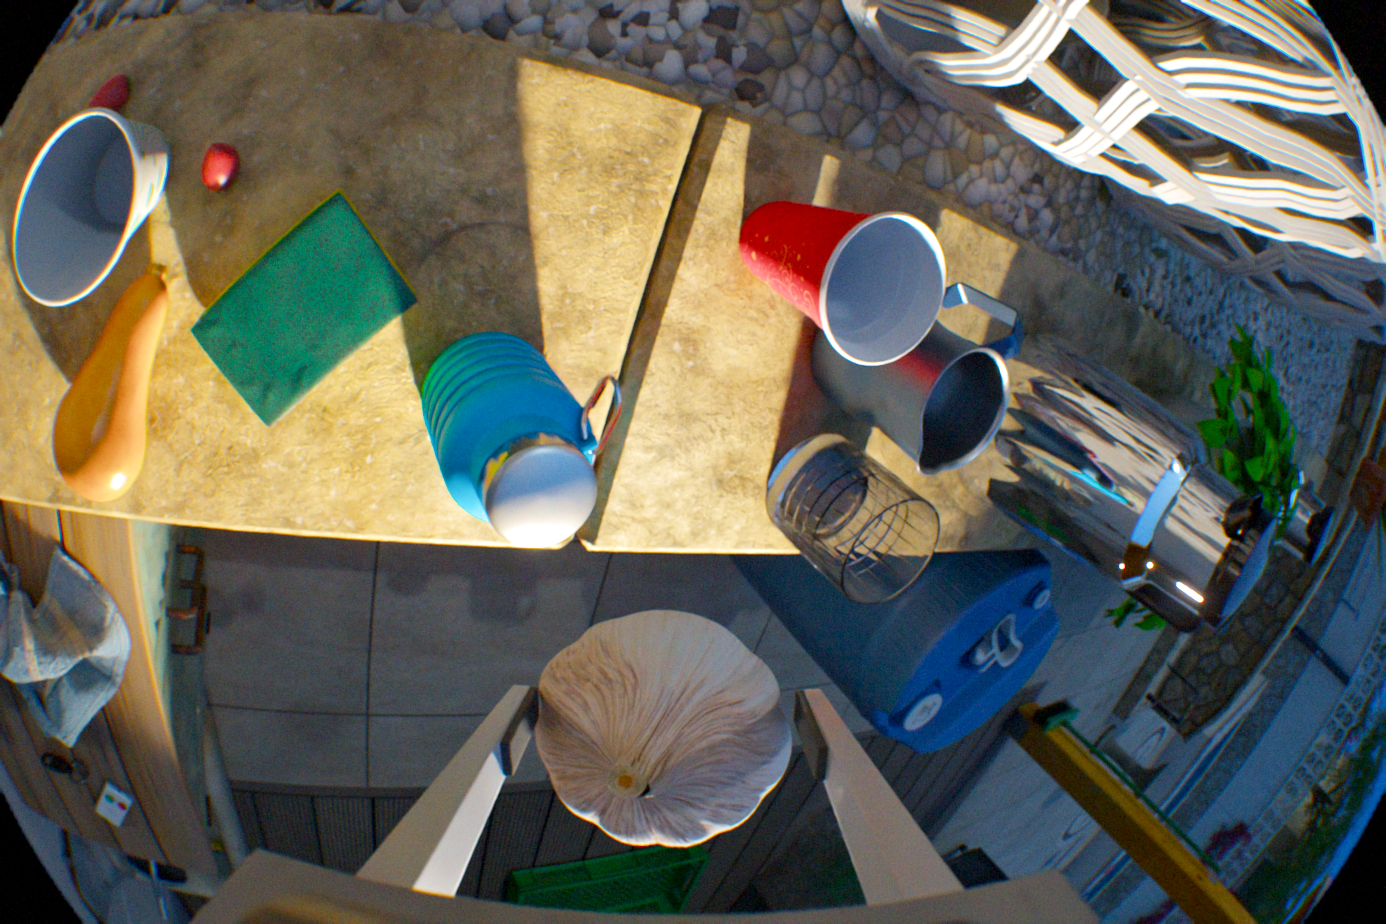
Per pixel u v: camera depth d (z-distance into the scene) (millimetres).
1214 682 3472
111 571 414
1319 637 6926
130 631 440
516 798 1656
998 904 50
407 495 410
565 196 372
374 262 313
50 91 173
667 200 402
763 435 505
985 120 397
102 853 752
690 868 2102
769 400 494
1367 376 1680
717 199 410
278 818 1360
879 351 378
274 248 287
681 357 449
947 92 382
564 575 1405
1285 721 7185
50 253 186
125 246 264
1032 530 556
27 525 352
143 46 211
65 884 390
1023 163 536
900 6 339
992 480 560
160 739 490
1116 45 224
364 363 364
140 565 467
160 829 524
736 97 413
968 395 463
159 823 521
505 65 322
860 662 952
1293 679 7236
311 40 268
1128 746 4649
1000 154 522
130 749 475
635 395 449
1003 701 1061
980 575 888
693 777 146
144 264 275
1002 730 2836
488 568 1322
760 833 2274
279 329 304
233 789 1270
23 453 264
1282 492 584
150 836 520
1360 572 6343
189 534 785
